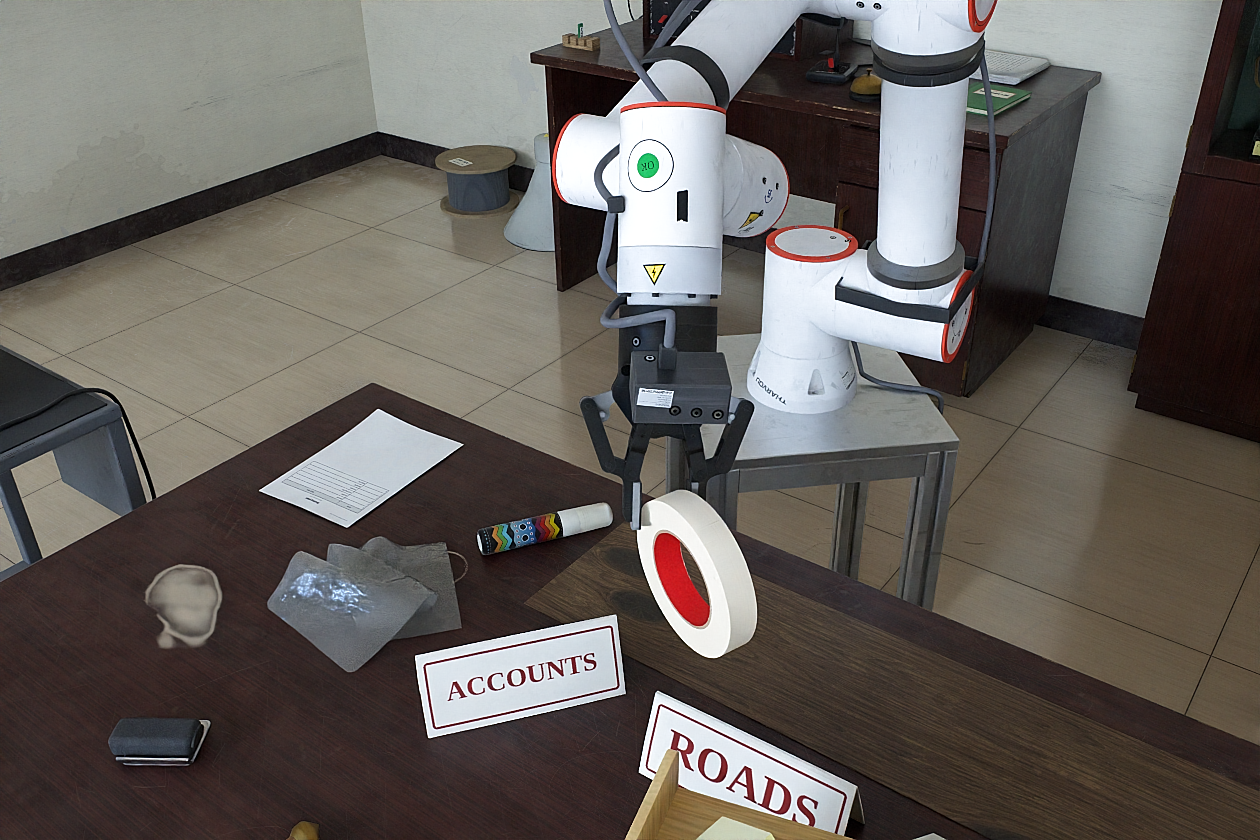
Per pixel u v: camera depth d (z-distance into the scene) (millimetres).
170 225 4135
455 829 955
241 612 1195
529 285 3682
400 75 4568
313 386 3136
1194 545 2474
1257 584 2360
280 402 3064
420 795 986
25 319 3526
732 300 3563
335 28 4464
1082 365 3170
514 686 1053
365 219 4202
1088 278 3239
